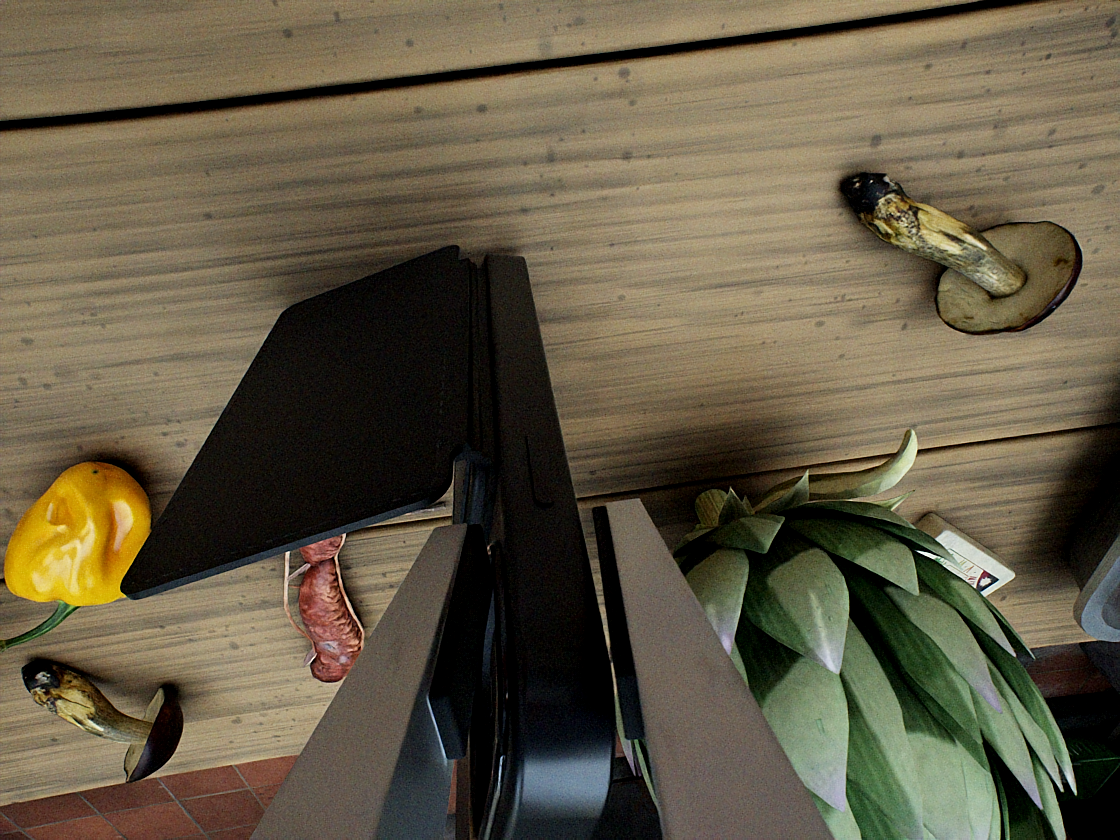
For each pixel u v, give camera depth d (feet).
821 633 0.453
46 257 0.564
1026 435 0.818
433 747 0.193
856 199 0.583
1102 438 0.820
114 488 0.645
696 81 0.536
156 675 0.900
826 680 0.447
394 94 0.519
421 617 0.223
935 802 0.410
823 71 0.541
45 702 0.831
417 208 0.572
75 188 0.535
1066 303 0.699
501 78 0.521
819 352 0.703
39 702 0.832
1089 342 0.732
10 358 0.614
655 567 0.228
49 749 0.969
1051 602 1.013
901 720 0.435
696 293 0.647
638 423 0.733
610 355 0.678
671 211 0.597
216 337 0.622
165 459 0.697
